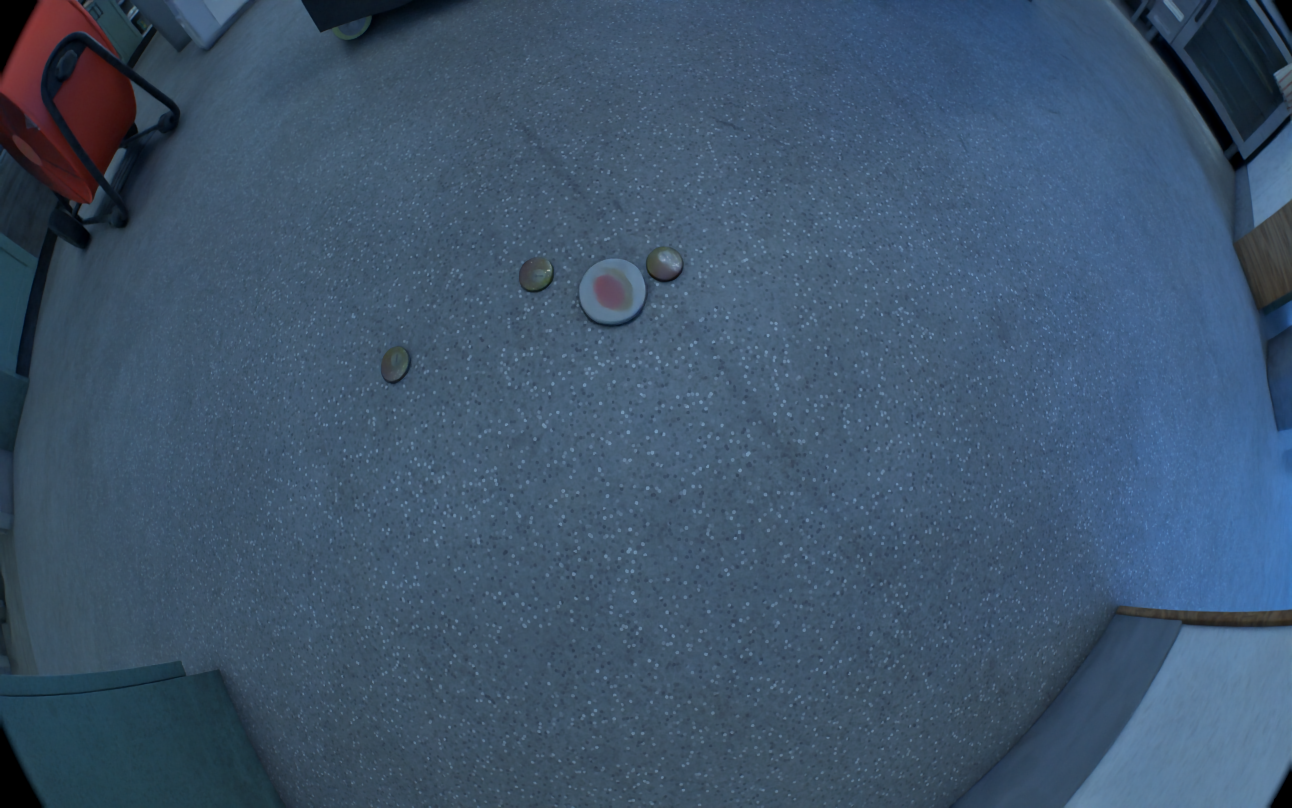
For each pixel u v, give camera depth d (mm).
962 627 303
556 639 311
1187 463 319
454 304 370
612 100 419
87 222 428
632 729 294
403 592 317
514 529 329
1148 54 640
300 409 352
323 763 274
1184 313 370
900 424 342
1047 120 438
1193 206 435
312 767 271
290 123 448
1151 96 531
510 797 278
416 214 393
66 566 284
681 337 360
